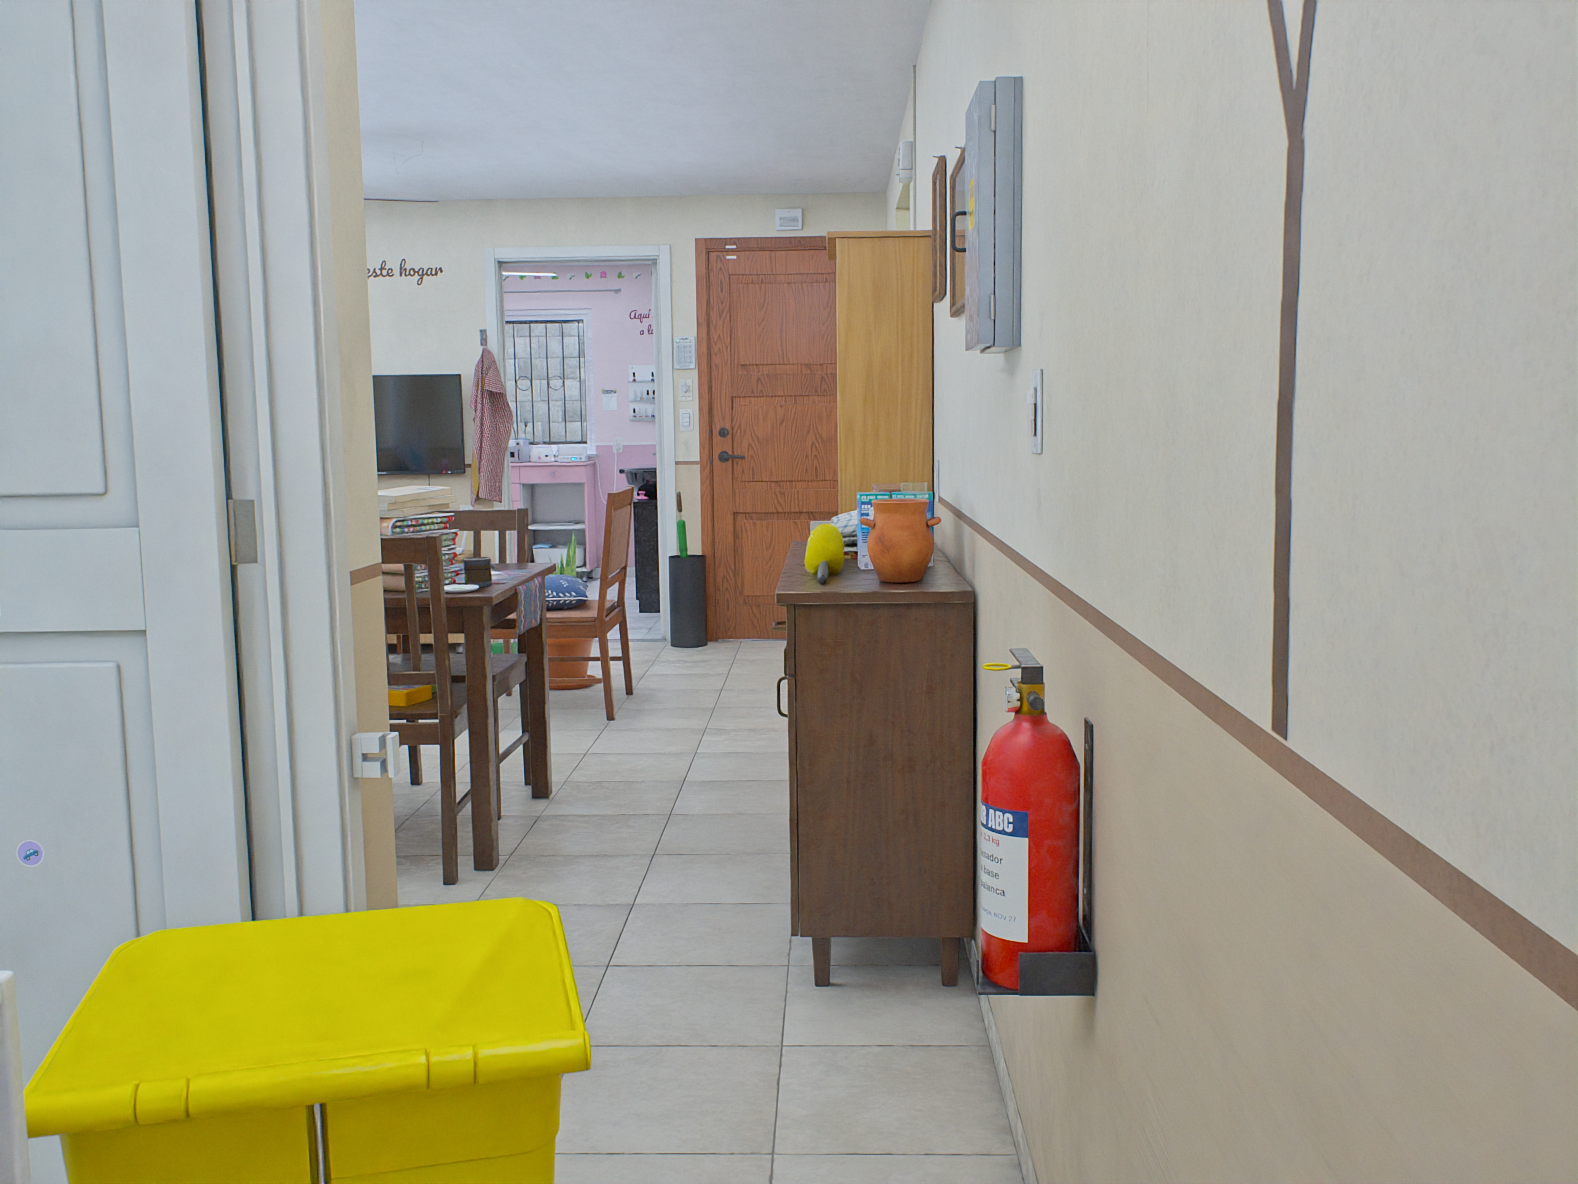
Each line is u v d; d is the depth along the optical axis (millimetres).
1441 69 664
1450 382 658
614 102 5214
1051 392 1859
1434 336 675
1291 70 877
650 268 10583
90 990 1434
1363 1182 778
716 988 2979
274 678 1968
